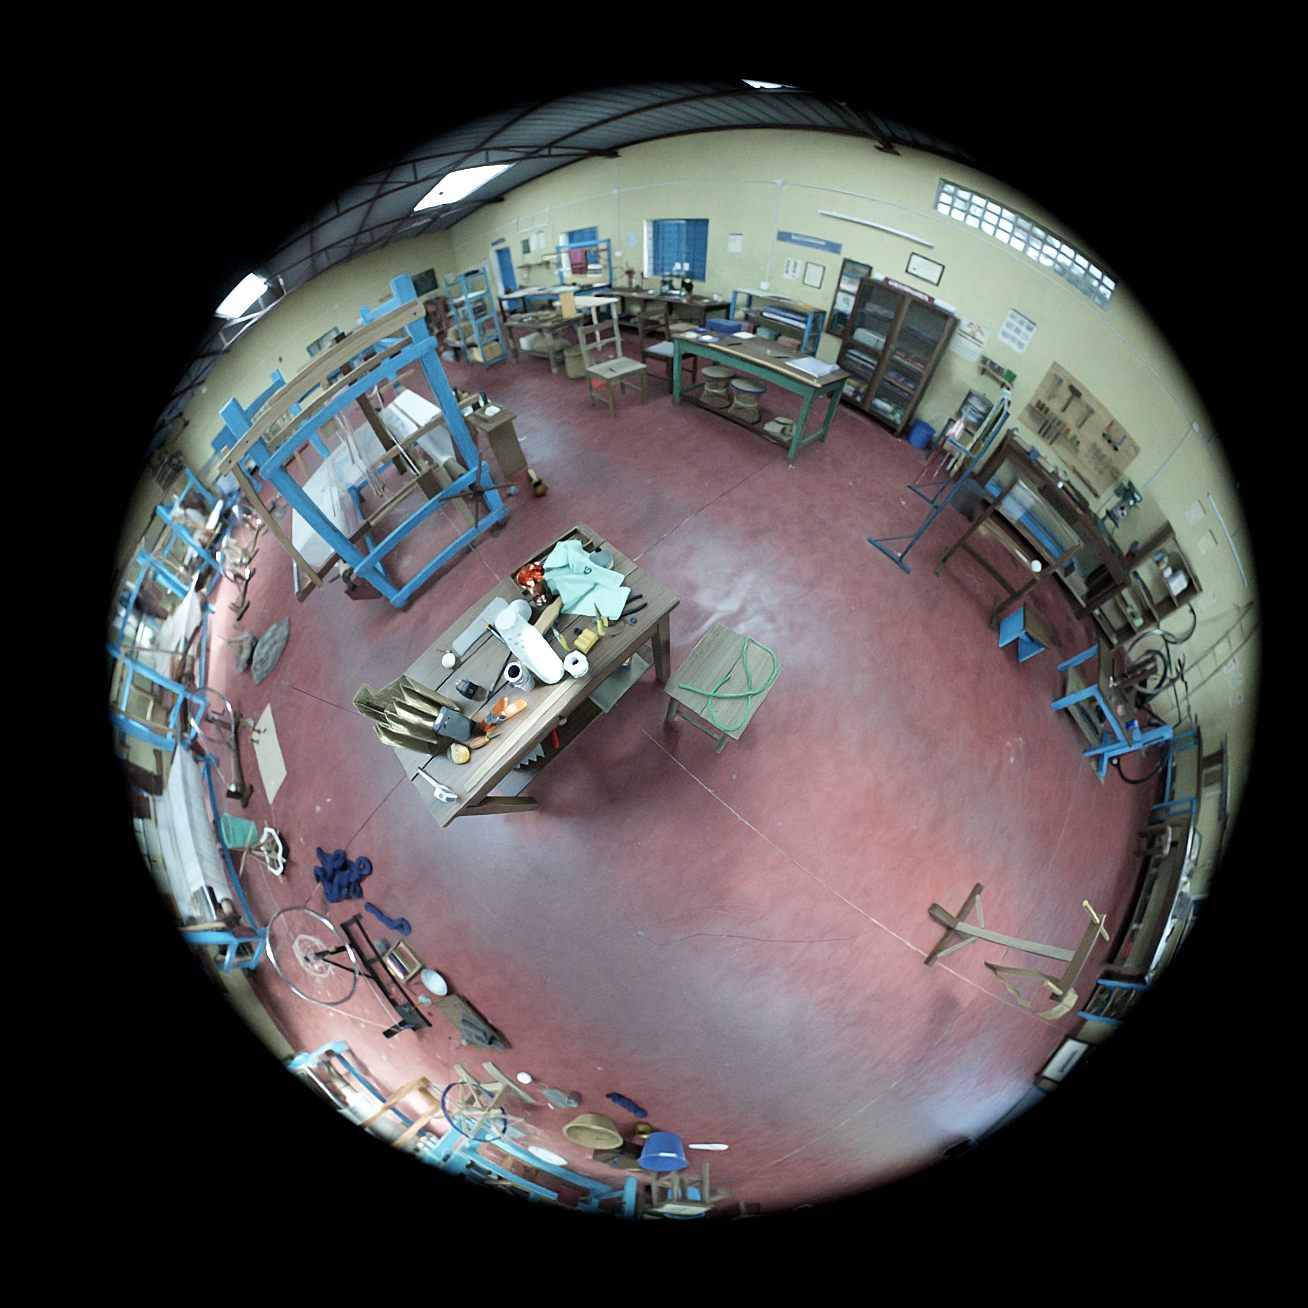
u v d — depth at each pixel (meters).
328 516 1.644
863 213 1.099
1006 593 2.175
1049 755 1.631
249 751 1.369
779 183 1.129
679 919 1.350
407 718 0.731
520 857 1.429
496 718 0.891
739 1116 0.710
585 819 1.530
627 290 3.234
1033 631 1.657
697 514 2.264
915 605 2.057
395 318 0.665
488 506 2.204
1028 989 0.830
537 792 1.566
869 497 2.449
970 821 1.501
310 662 1.748
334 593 1.993
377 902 1.185
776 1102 0.761
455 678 0.978
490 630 1.035
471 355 3.789
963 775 1.616
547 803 1.548
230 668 1.631
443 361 4.042
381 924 1.126
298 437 0.680
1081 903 1.057
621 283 3.485
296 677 1.689
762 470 2.486
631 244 2.705
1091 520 1.569
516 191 1.809
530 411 2.866
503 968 1.156
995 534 1.659
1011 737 1.699
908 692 1.819
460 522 2.238
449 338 3.445
